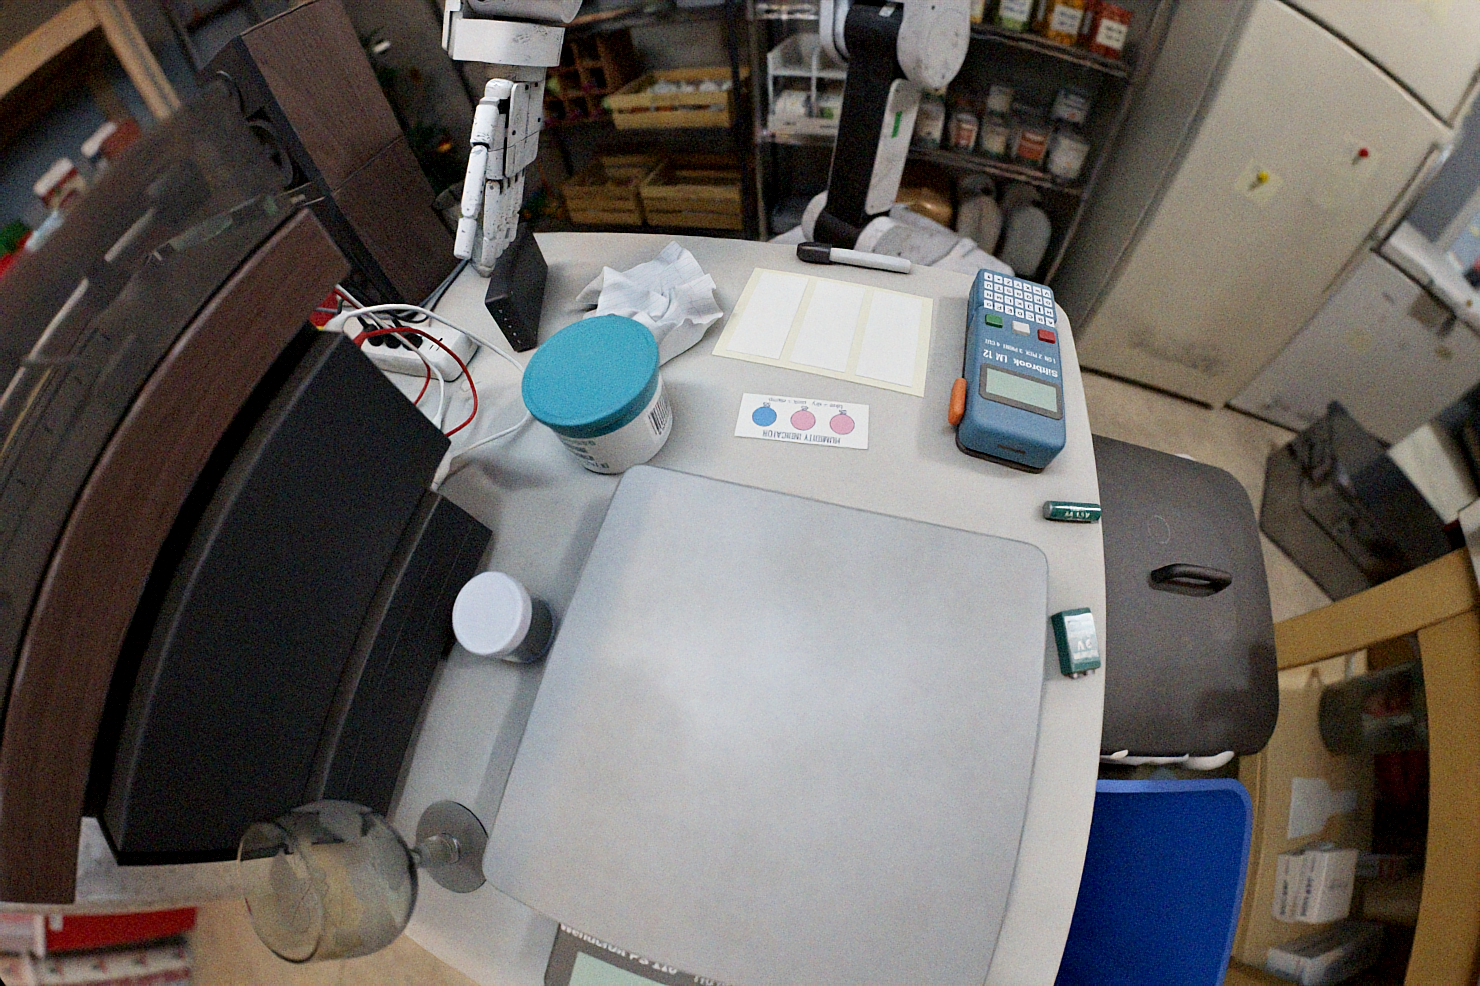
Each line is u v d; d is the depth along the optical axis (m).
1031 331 0.370
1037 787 0.232
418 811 0.230
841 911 0.175
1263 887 0.255
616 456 0.343
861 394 0.395
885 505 0.342
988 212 1.292
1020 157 1.064
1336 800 0.275
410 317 0.496
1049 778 0.234
